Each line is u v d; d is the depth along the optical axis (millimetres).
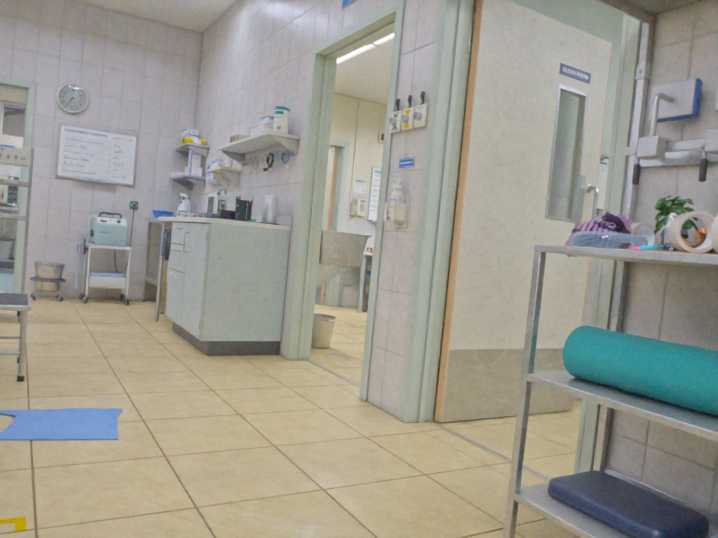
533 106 2921
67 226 5940
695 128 1652
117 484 1808
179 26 6305
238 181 5071
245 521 1653
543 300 3072
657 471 1688
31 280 5817
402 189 2908
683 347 1371
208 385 3093
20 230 5721
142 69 6170
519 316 2994
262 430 2454
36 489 1718
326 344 4503
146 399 2733
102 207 6090
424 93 2770
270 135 3966
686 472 1615
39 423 2245
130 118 6153
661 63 1753
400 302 2865
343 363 4005
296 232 3944
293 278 3941
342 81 6798
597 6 3361
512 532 1644
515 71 2842
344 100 7397
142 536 1517
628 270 1810
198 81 6473
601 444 1820
